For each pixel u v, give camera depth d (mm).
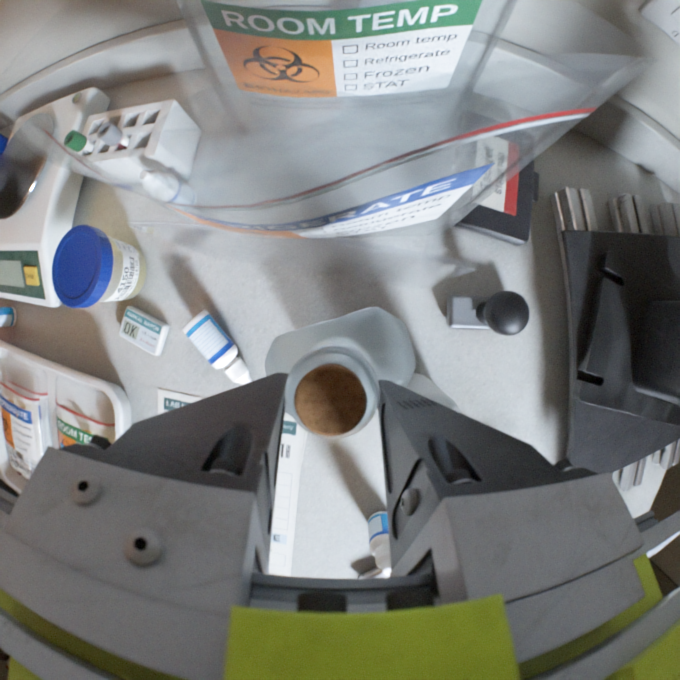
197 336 240
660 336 184
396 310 262
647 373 192
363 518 276
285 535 280
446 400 196
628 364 211
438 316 261
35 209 218
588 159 243
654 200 240
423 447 68
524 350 260
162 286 268
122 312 272
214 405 79
